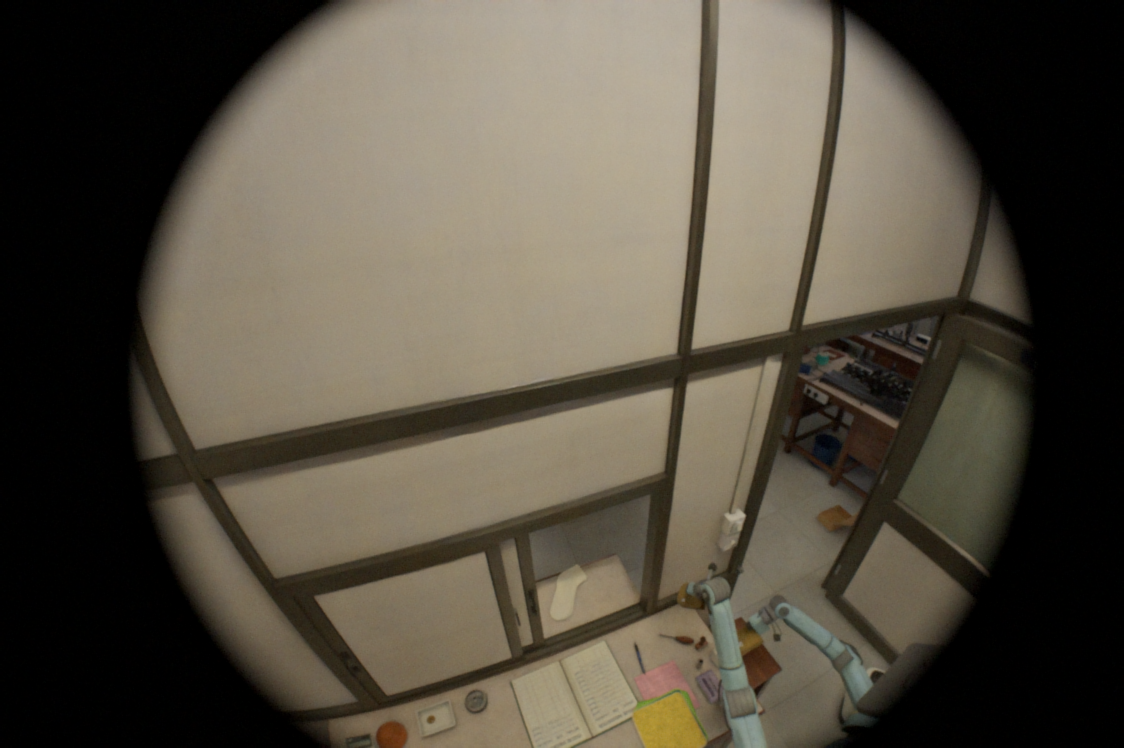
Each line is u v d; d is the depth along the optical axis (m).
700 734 1.245
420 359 0.850
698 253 0.963
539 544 3.100
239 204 0.601
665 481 1.305
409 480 0.971
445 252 0.774
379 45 0.579
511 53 0.658
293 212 0.643
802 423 4.459
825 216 1.098
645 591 1.629
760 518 3.264
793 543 3.013
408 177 0.691
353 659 1.161
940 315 1.666
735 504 1.557
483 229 0.782
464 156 0.711
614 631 1.626
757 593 2.654
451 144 0.693
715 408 1.276
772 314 1.187
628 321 1.005
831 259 1.183
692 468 1.369
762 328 1.197
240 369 0.715
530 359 0.949
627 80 0.750
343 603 1.049
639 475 1.281
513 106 0.701
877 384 3.294
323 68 0.562
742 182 0.949
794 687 2.069
